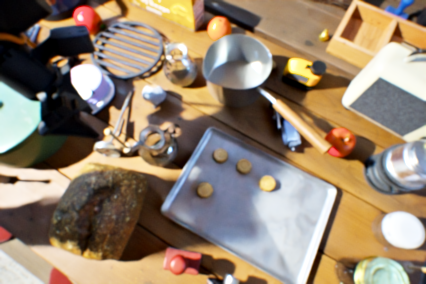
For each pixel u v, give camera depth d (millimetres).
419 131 469
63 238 377
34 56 299
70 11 611
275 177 489
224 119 536
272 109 536
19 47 286
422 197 490
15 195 463
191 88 562
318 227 455
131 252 435
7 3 242
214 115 539
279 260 435
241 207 466
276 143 520
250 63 580
